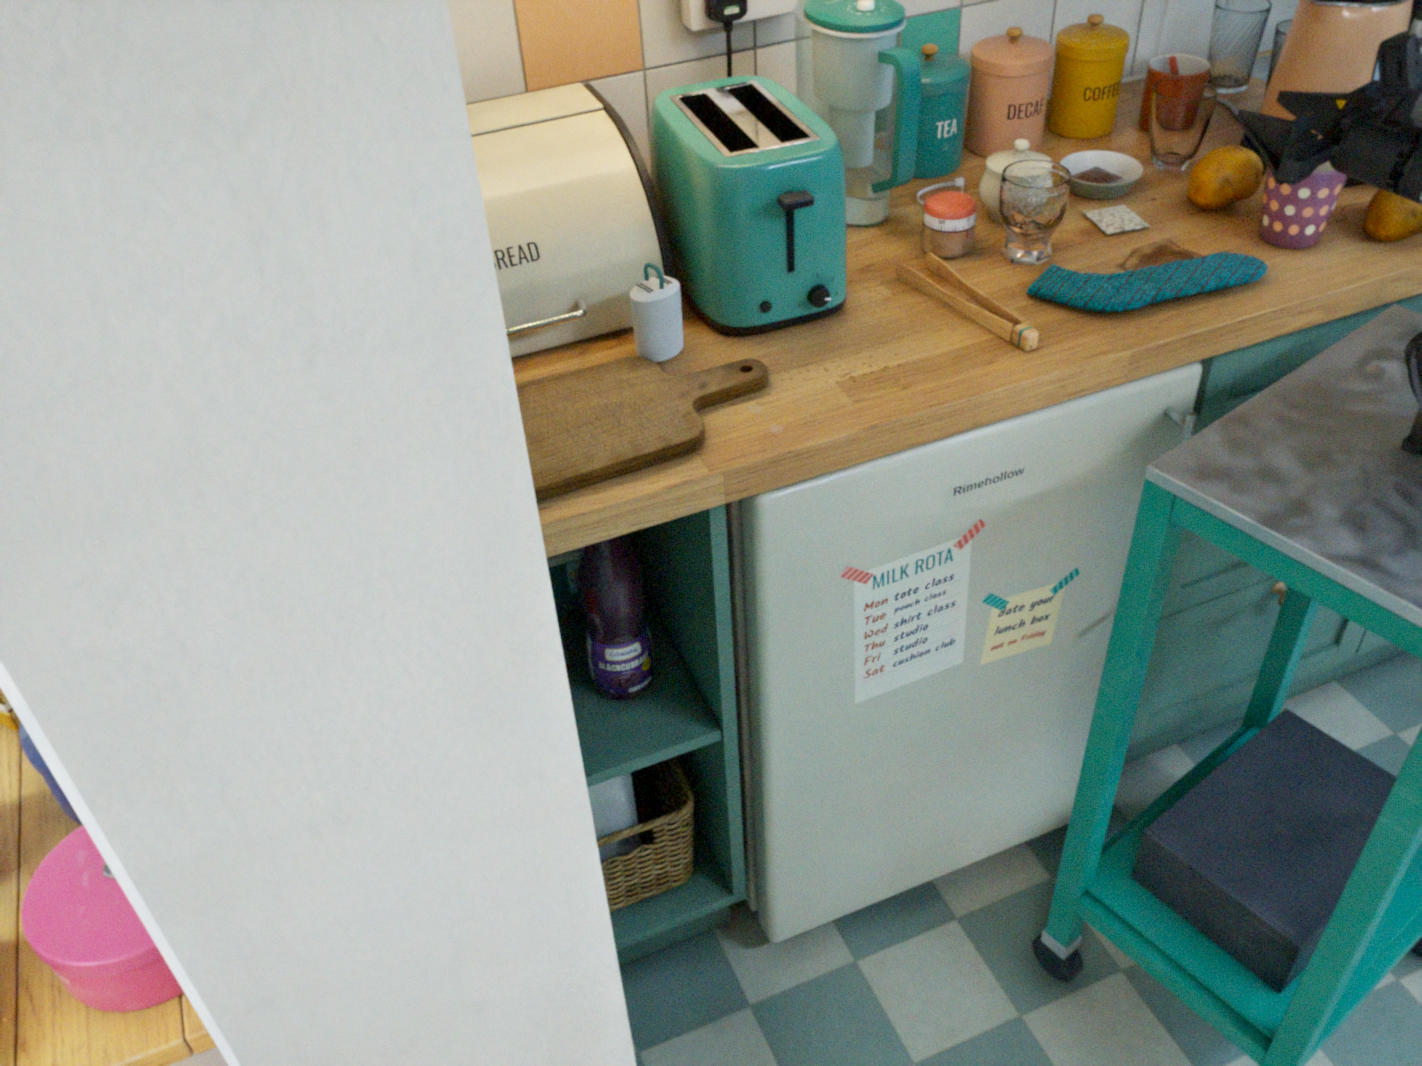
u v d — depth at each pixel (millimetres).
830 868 1687
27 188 208
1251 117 1145
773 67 1618
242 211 224
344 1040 380
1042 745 1714
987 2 1686
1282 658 1688
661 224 1336
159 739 286
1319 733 1637
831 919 1767
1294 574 1105
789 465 1196
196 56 207
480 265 248
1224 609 1730
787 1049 1677
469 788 336
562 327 1337
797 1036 1690
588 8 1481
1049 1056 1651
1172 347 1310
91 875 970
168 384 238
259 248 229
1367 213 1431
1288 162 1084
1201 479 1164
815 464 1208
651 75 1560
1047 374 1264
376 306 245
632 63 1542
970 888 1853
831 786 1574
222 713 289
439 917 363
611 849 1646
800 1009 1720
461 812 340
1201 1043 1654
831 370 1290
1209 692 1864
